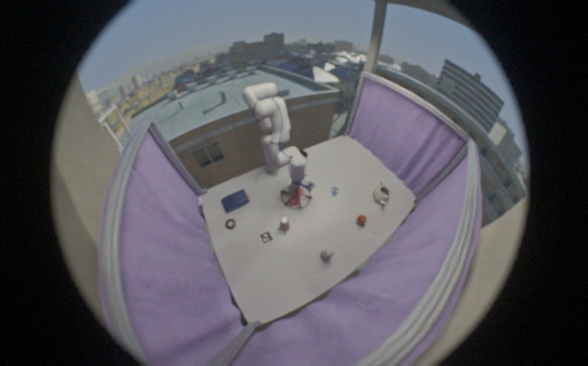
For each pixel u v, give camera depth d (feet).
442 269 0.361
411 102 2.177
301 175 2.335
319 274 2.059
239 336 0.969
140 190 1.008
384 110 2.907
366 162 3.659
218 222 2.609
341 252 2.282
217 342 0.746
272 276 2.042
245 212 2.770
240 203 2.843
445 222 0.905
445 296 0.237
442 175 2.014
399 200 2.901
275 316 1.606
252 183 3.209
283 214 2.760
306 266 2.153
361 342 0.404
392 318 0.471
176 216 1.580
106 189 1.465
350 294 1.246
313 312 1.332
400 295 0.610
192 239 1.838
